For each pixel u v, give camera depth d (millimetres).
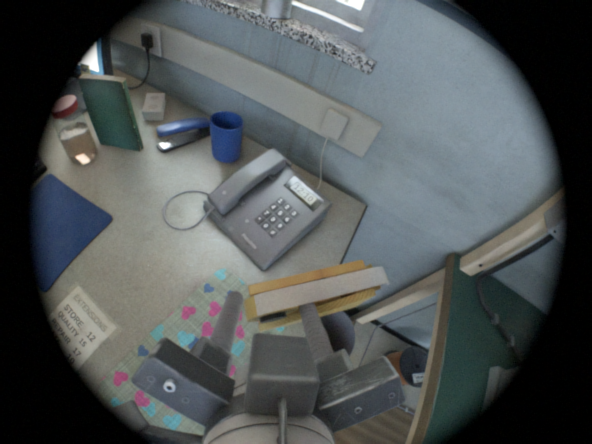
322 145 603
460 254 623
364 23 449
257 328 388
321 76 486
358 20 449
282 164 501
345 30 442
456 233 586
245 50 518
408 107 447
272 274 450
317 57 461
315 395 97
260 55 511
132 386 293
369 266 252
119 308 348
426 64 381
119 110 443
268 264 440
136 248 410
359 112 491
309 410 97
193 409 104
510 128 376
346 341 949
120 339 324
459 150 452
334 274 242
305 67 487
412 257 721
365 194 645
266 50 497
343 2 440
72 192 428
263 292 228
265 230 458
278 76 507
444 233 605
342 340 987
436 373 425
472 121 405
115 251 396
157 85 728
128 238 416
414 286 758
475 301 536
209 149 596
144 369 99
